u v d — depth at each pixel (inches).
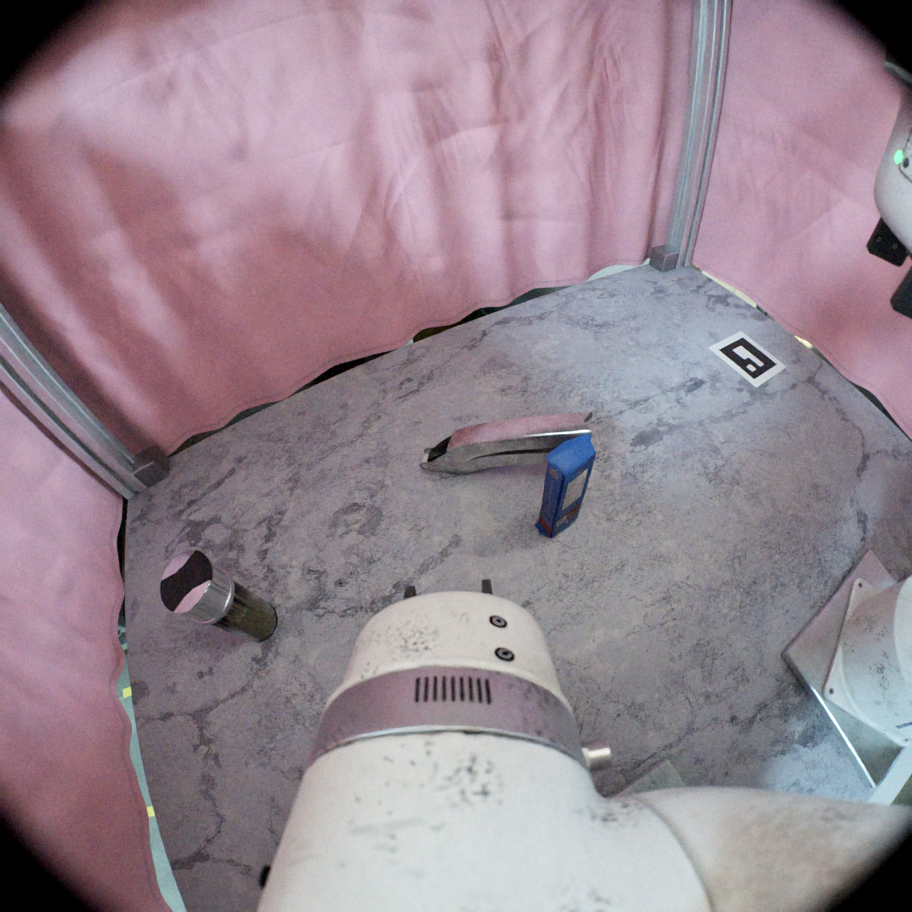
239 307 15.99
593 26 12.19
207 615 9.92
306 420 19.36
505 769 2.49
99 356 13.86
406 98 12.73
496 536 14.63
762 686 9.85
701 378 18.25
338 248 16.55
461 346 21.36
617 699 10.66
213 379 18.24
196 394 17.84
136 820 7.90
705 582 12.43
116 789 8.13
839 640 9.50
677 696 10.34
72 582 11.49
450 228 18.48
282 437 18.87
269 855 8.18
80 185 8.95
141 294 13.29
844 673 8.65
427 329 52.97
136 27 6.11
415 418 18.56
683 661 10.98
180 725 10.87
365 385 20.36
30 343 10.97
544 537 14.37
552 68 13.54
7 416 10.40
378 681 3.48
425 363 20.83
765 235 18.84
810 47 9.09
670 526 13.92
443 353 21.17
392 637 4.84
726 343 19.69
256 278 15.81
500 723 2.94
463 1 10.14
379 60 11.26
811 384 17.26
